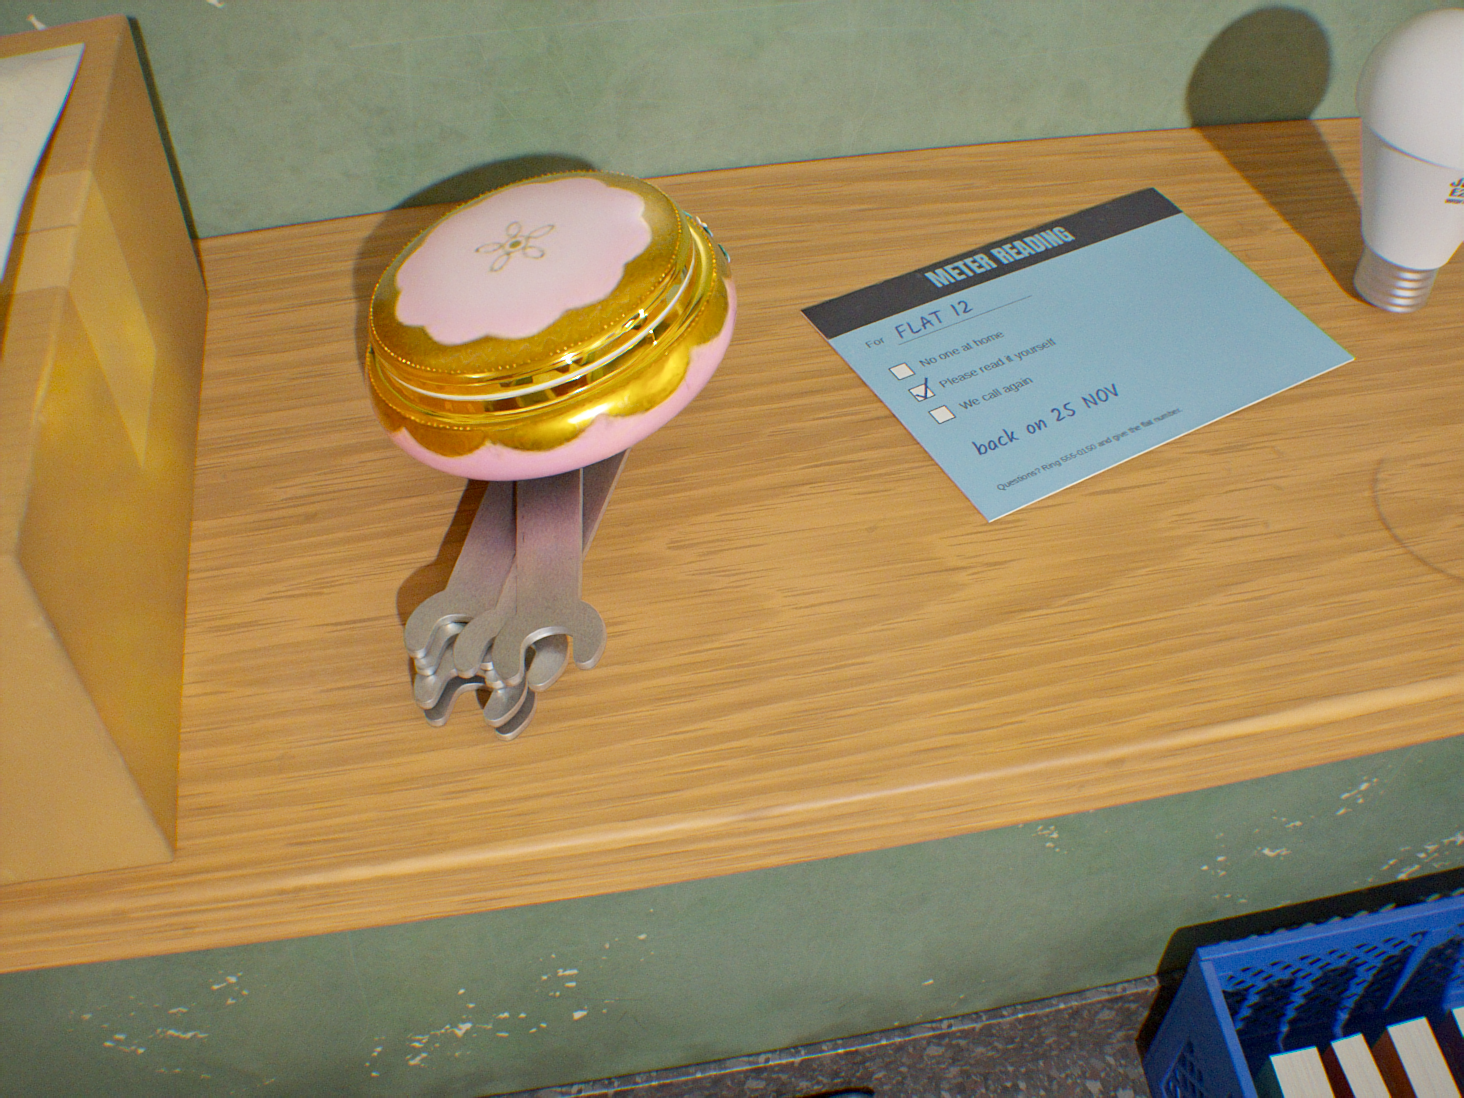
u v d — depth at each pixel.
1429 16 0.429
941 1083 1.195
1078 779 0.383
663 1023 1.047
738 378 0.472
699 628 0.406
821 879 0.938
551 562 0.390
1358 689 0.390
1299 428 0.458
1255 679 0.393
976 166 0.551
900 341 0.481
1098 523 0.431
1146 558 0.422
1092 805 0.394
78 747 0.317
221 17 0.469
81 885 0.351
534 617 0.378
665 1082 1.096
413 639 0.384
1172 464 0.447
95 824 0.338
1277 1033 1.189
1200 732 0.383
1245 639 0.402
